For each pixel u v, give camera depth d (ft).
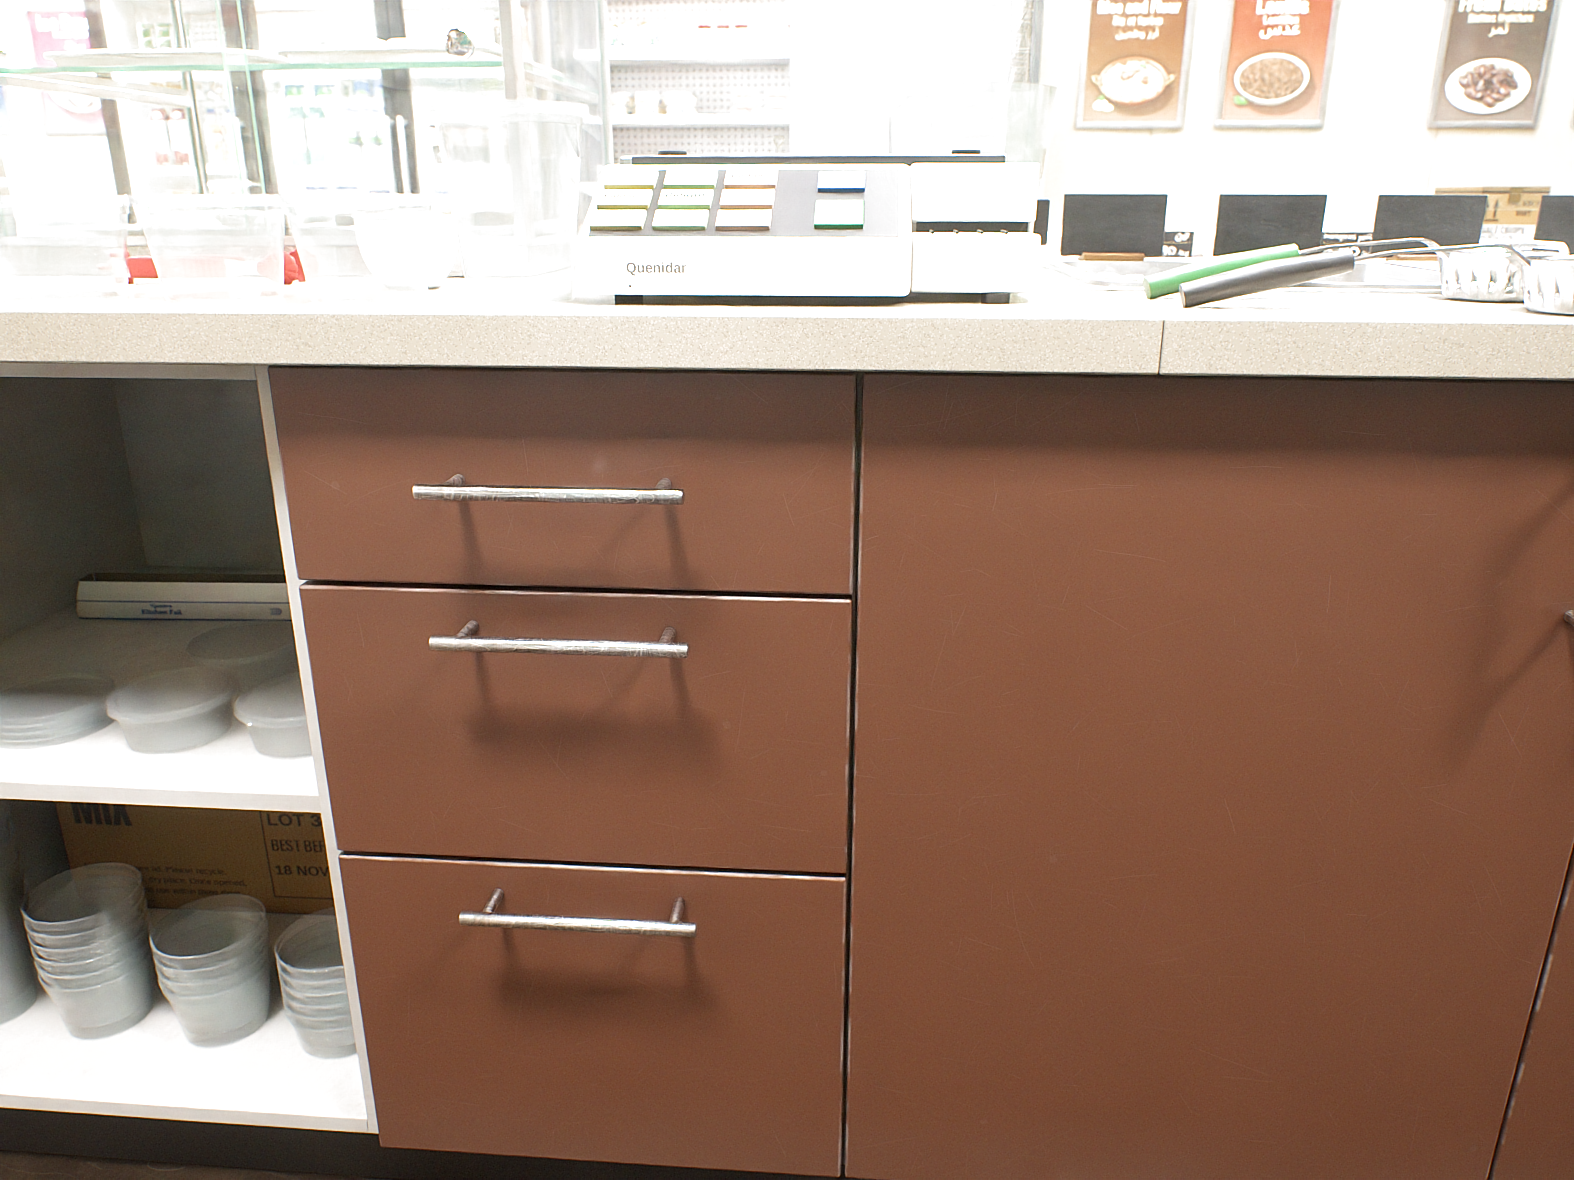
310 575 2.980
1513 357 2.474
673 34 16.107
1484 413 2.611
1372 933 3.065
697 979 3.290
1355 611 2.785
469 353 2.658
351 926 3.329
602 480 2.833
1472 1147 3.262
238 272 3.370
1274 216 4.298
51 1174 3.905
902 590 2.862
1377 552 2.734
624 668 2.992
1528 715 2.834
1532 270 2.563
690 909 3.215
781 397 2.731
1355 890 3.028
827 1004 3.281
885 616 2.887
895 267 2.677
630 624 2.951
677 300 2.880
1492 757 2.877
